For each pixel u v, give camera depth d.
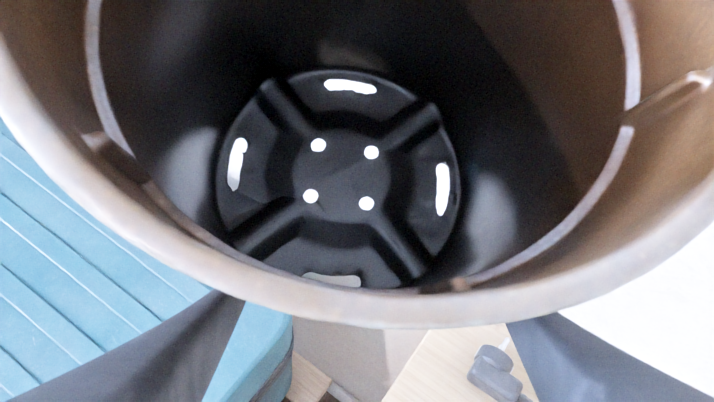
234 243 0.235
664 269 0.453
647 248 0.091
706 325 0.466
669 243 0.092
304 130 0.255
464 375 0.558
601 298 0.521
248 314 0.619
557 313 0.121
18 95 0.086
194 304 0.124
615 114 0.149
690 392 0.087
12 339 0.578
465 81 0.239
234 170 0.813
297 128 0.255
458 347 0.574
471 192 0.249
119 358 0.097
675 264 0.443
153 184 0.125
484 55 0.221
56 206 0.673
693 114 0.121
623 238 0.097
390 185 0.251
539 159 0.188
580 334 0.109
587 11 0.167
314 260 0.242
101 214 0.082
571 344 0.105
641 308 0.499
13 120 0.085
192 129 0.216
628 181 0.129
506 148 0.218
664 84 0.138
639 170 0.128
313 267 0.241
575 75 0.175
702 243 0.415
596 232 0.116
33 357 0.570
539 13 0.186
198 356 0.110
